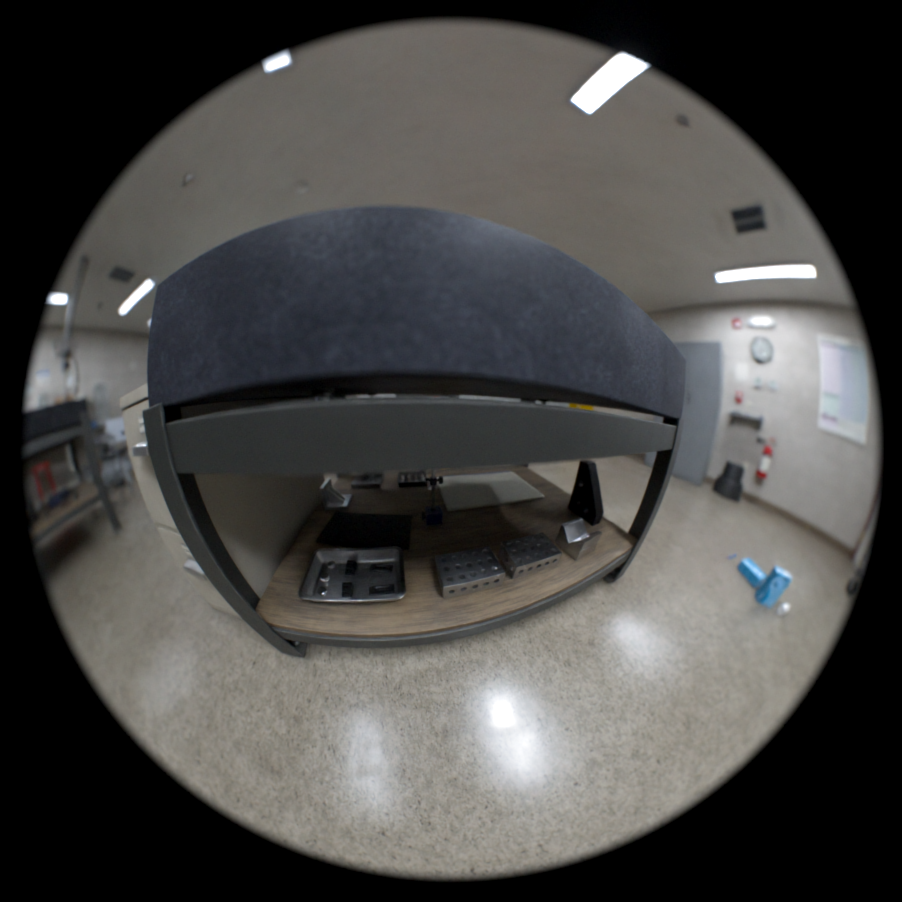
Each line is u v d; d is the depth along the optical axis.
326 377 0.142
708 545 0.447
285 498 0.503
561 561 0.454
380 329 0.140
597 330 0.188
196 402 0.123
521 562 0.415
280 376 0.126
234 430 0.120
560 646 0.335
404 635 0.274
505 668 0.302
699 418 1.133
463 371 0.167
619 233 0.696
